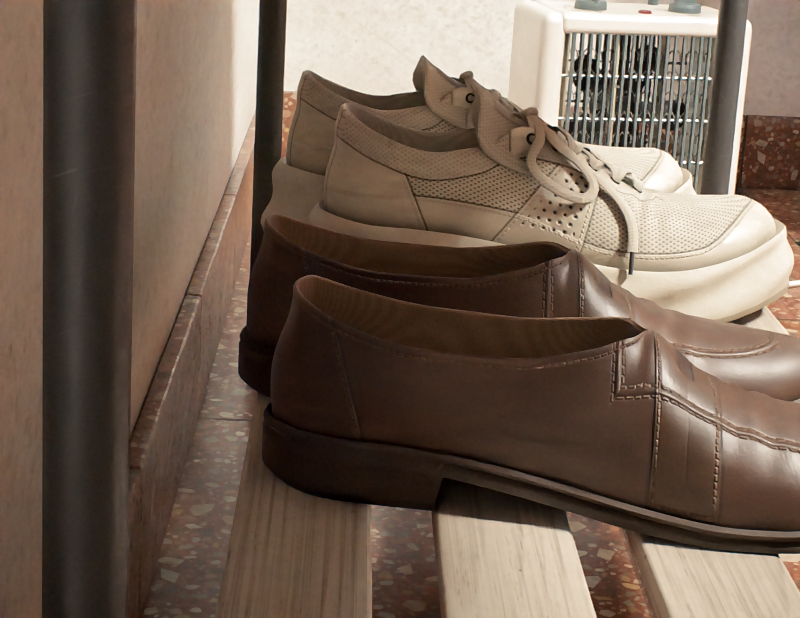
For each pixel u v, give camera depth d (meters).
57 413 0.394
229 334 1.306
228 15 1.364
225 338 1.295
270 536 0.632
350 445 0.661
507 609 0.584
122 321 0.393
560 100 1.677
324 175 1.054
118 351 0.394
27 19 0.528
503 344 0.711
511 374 0.652
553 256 0.813
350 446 0.661
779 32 1.947
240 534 0.632
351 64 1.942
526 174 0.924
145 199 0.861
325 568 0.608
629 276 0.917
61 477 0.398
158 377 0.934
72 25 0.370
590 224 0.921
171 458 0.947
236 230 1.418
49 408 0.396
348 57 1.940
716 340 0.781
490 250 0.817
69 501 0.399
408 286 0.762
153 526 0.869
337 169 0.936
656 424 0.645
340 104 1.043
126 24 0.376
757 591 0.609
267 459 0.685
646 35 1.654
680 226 0.929
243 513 0.651
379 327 0.713
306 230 0.810
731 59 1.225
